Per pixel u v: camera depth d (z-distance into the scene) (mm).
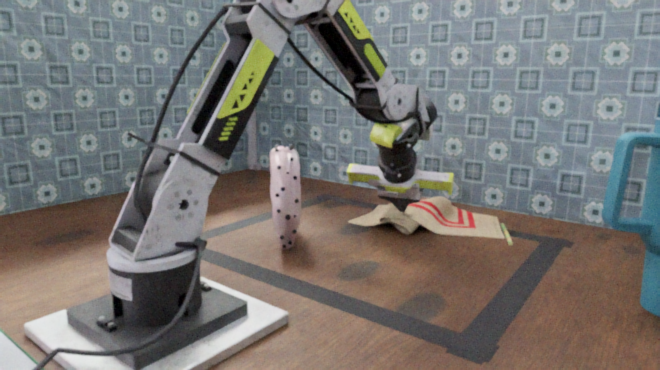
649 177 552
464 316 558
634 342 501
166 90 1214
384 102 683
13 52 922
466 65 1031
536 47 938
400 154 752
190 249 495
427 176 796
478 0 992
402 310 571
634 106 851
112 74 1093
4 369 443
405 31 1106
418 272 688
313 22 623
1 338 497
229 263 712
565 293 621
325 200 1102
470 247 796
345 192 1186
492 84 1003
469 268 705
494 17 978
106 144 1105
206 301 525
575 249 791
